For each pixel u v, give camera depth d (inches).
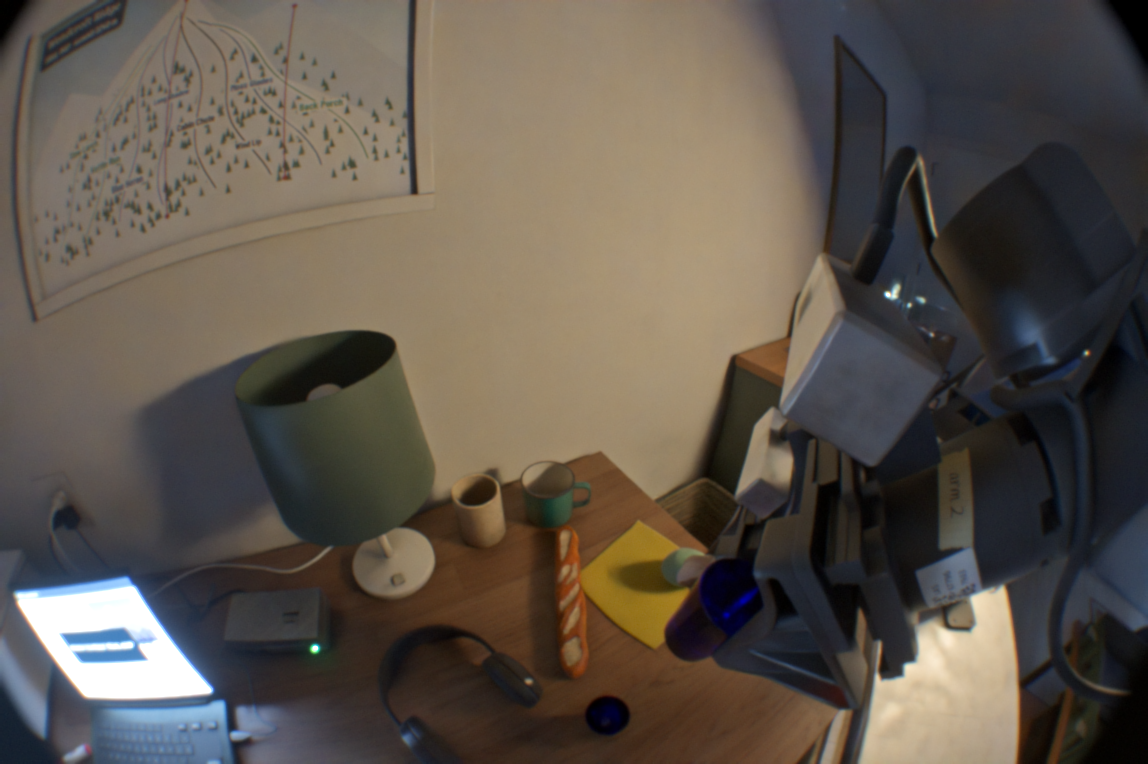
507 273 21.41
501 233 20.24
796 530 3.25
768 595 3.20
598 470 28.59
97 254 7.97
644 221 24.89
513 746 10.73
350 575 18.35
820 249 40.31
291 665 12.10
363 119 13.66
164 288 11.36
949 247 2.98
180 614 11.75
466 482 22.22
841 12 26.88
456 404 23.02
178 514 14.58
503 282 21.51
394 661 13.38
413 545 20.40
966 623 10.18
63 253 6.37
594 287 24.96
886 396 2.01
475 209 18.92
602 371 28.34
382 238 17.02
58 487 7.90
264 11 8.34
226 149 10.65
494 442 25.72
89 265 7.78
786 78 26.43
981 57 26.06
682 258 28.12
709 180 26.45
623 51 18.68
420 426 16.46
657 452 36.71
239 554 17.84
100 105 5.01
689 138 23.91
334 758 8.36
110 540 11.16
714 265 30.41
